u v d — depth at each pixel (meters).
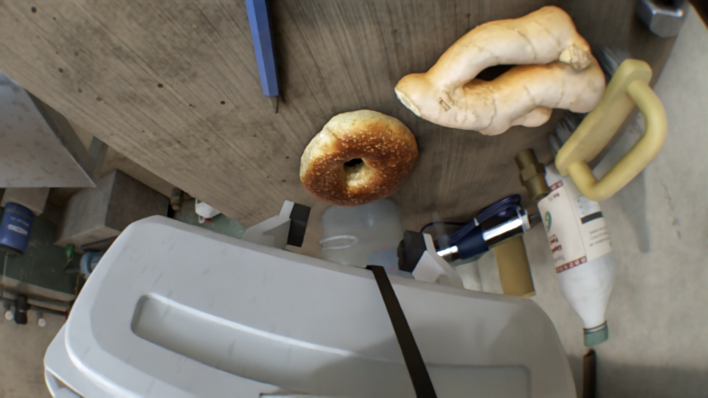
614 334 0.202
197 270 0.092
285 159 0.228
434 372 0.072
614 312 0.214
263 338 0.078
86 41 0.105
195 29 0.115
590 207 0.194
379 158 0.190
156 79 0.140
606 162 0.234
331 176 0.207
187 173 0.237
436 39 0.124
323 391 0.066
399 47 0.131
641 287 0.154
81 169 0.447
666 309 0.091
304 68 0.145
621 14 0.059
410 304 0.092
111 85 0.137
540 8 0.089
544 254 0.493
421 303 0.093
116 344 0.063
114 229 1.550
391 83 0.156
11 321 1.340
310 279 0.097
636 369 0.120
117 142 0.186
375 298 0.093
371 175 0.217
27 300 1.462
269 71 0.135
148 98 0.153
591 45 0.095
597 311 0.167
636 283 0.168
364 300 0.092
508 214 0.342
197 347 0.072
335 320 0.084
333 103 0.172
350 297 0.092
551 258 0.458
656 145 0.066
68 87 0.129
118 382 0.055
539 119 0.138
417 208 0.345
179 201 1.924
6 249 1.269
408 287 0.099
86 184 0.498
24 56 0.097
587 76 0.087
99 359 0.058
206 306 0.081
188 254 0.097
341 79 0.154
